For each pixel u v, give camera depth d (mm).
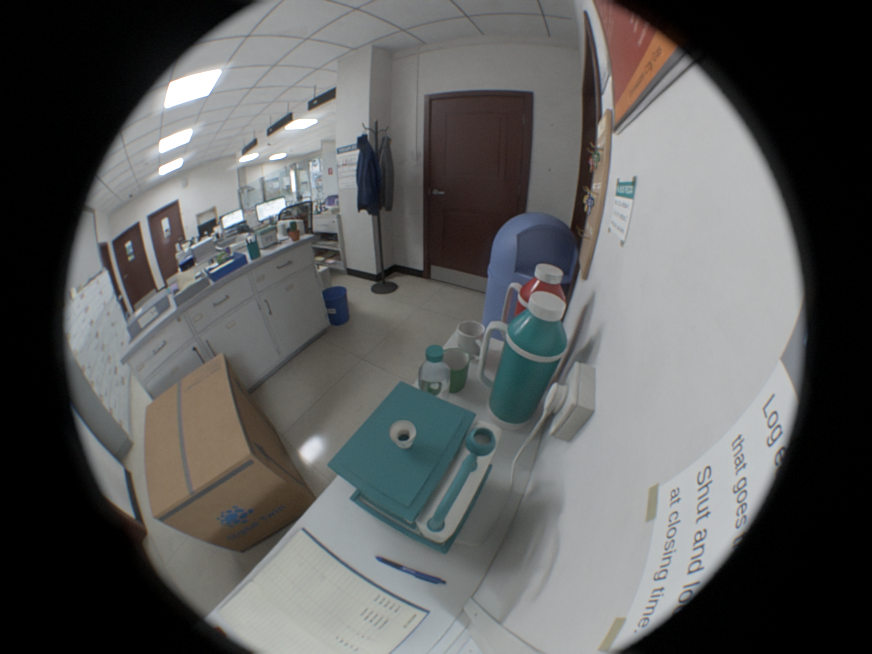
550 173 1536
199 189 3136
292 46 649
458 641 133
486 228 2097
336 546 297
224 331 1043
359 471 232
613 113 246
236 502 459
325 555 269
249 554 500
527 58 926
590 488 161
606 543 84
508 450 492
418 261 2684
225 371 725
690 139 58
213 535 356
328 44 829
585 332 450
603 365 277
